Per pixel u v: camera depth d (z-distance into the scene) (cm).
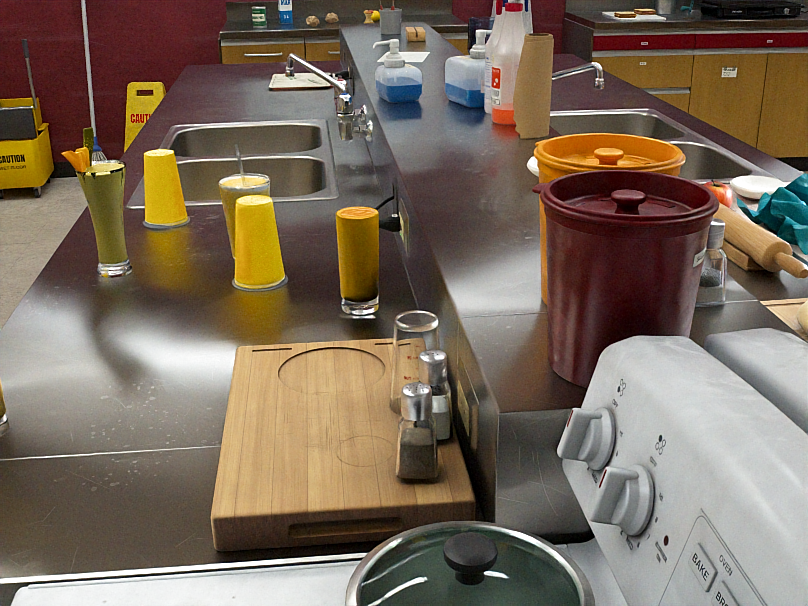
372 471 95.5
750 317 104.3
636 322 84.7
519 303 108.9
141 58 553.7
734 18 528.0
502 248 126.6
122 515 96.1
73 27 542.6
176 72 559.2
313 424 104.4
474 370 96.6
